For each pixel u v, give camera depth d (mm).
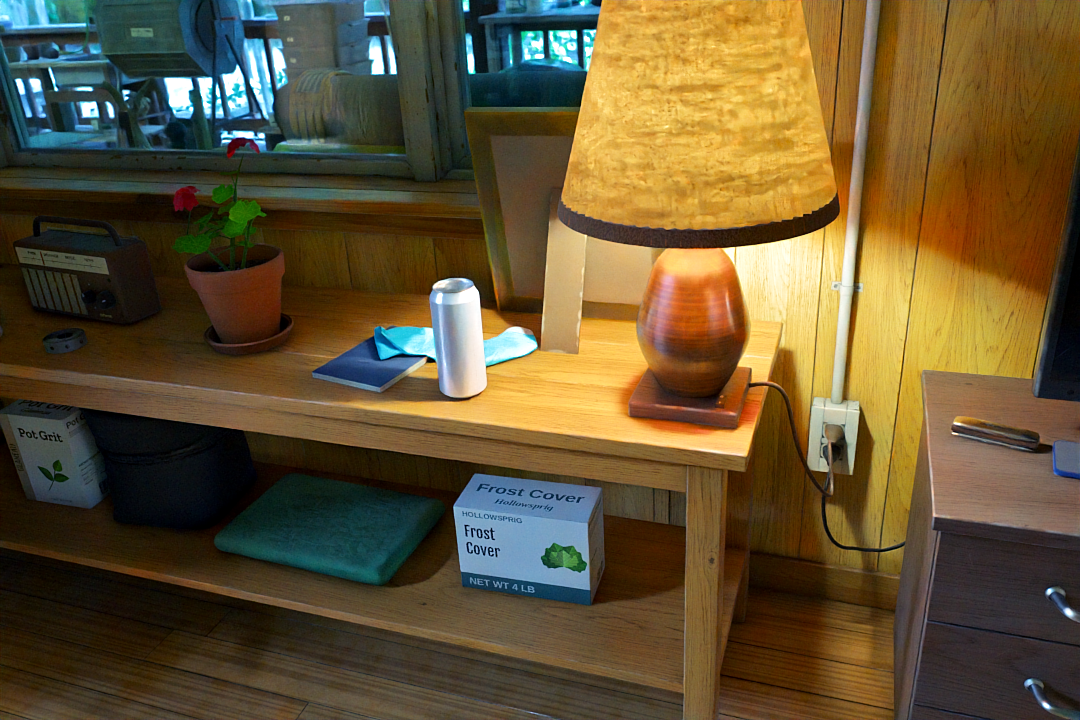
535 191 1351
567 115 1262
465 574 1472
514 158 1330
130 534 1677
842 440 1468
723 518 1145
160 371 1368
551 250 1342
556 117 1270
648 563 1514
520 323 1462
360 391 1266
